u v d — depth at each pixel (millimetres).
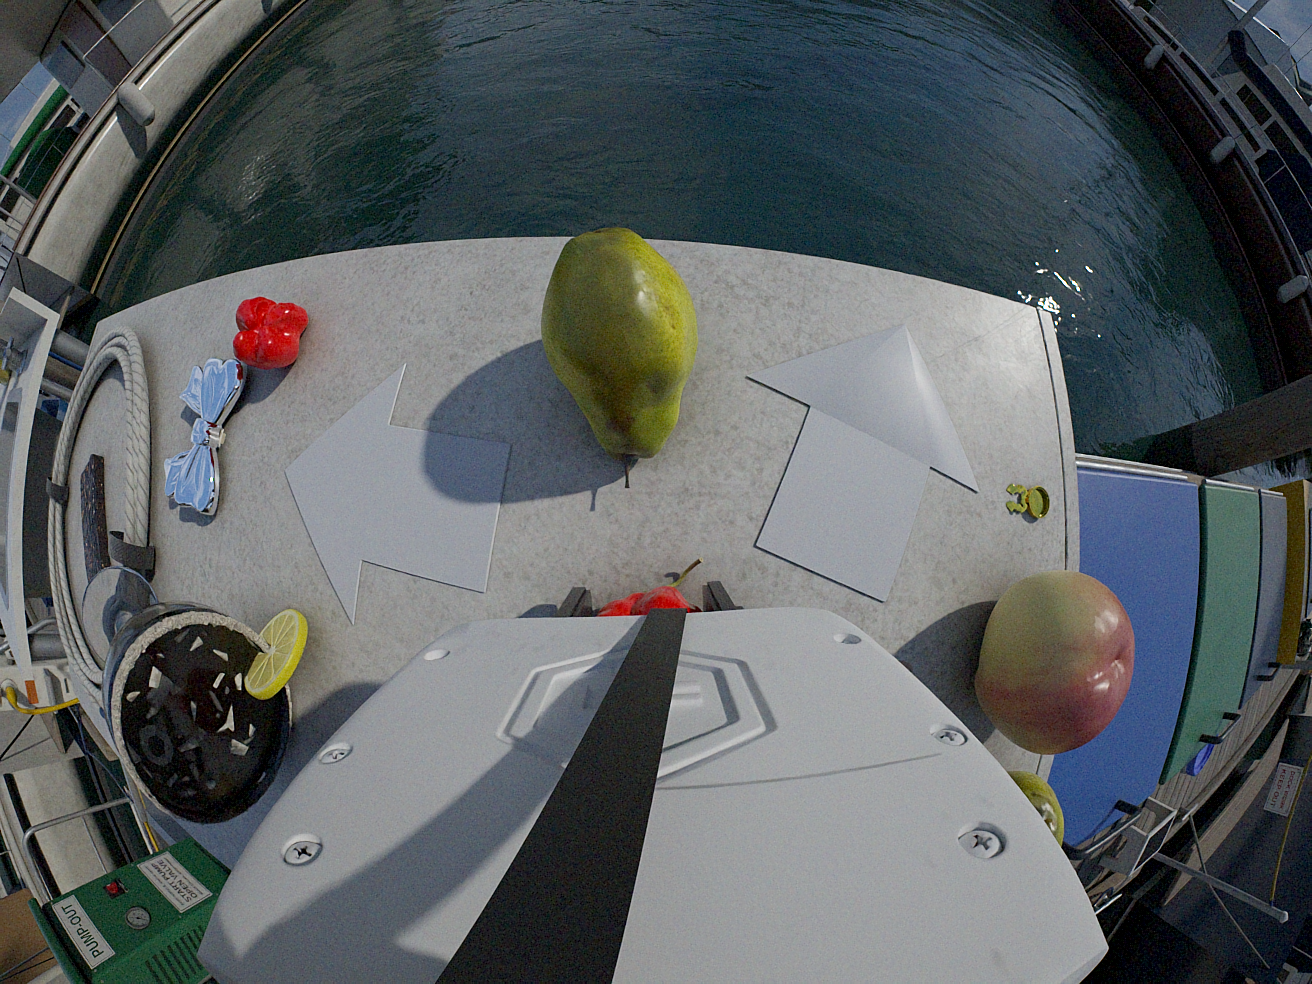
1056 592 133
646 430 165
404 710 55
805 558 185
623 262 133
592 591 184
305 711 168
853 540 187
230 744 124
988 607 180
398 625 179
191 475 177
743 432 197
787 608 98
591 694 63
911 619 180
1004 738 165
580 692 62
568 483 193
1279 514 290
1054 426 199
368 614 180
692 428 198
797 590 184
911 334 208
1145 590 287
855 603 182
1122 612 114
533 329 208
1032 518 189
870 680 61
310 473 192
